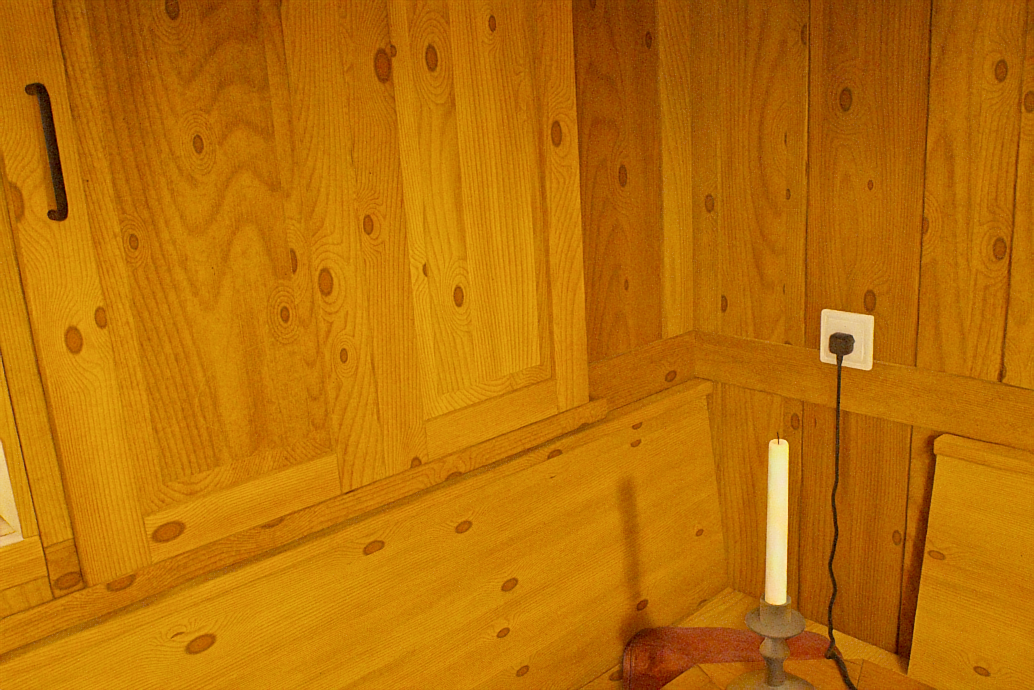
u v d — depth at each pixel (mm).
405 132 1198
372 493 1221
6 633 937
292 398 1143
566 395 1466
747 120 1544
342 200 1144
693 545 1709
